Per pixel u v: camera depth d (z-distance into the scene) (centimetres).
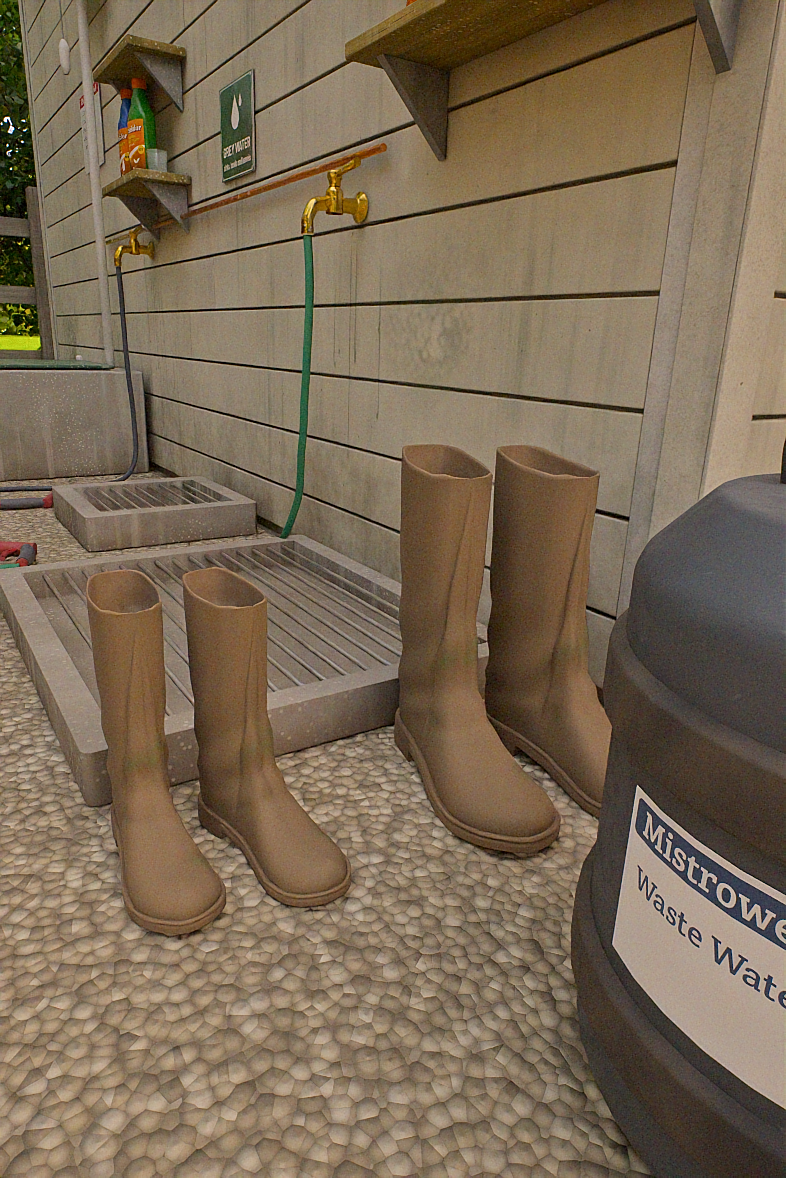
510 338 112.0
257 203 176.2
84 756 79.1
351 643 124.6
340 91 140.4
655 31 85.7
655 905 40.5
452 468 89.6
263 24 161.7
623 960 43.9
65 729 86.2
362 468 153.2
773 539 35.4
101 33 257.2
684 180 84.9
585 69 94.1
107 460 267.1
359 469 154.3
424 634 85.8
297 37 150.5
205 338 216.4
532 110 102.2
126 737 69.8
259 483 198.7
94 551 174.5
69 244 341.8
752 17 75.5
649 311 91.2
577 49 94.6
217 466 223.2
